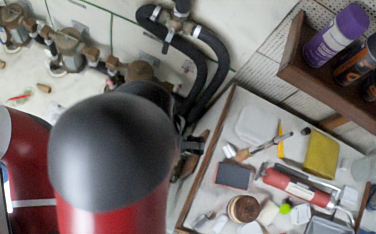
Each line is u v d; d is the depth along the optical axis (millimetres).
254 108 966
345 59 653
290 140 1054
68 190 184
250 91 1173
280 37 831
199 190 938
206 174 957
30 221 496
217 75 1017
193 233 895
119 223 188
